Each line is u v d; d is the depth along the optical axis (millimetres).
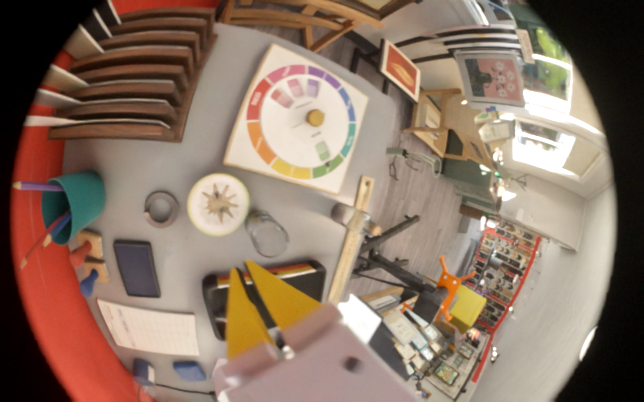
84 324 111
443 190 2265
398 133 1484
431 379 2648
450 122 1051
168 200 201
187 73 150
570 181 703
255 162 244
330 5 315
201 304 276
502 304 4103
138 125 113
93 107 70
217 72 185
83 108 60
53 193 59
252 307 100
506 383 920
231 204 220
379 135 354
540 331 954
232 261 285
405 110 1450
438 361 3190
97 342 130
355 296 1900
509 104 534
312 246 355
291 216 314
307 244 348
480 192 1803
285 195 297
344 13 356
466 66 586
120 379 143
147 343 222
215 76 186
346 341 62
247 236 286
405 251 2142
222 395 275
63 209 84
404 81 927
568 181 752
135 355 211
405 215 1871
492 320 4260
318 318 82
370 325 1712
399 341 1440
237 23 608
